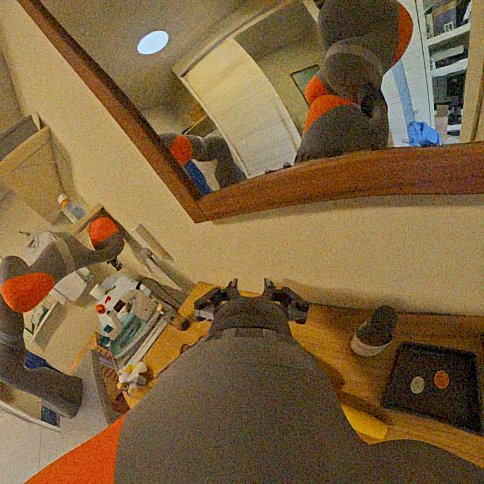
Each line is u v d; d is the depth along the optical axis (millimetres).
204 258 394
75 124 235
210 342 74
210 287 488
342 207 126
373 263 137
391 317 90
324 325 225
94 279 1547
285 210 173
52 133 325
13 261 267
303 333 240
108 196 448
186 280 645
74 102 175
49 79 115
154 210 350
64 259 402
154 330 508
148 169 249
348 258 160
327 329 217
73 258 432
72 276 1257
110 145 245
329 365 173
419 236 72
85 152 314
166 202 299
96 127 218
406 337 102
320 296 247
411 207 68
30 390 226
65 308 1306
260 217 204
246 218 220
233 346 64
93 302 1527
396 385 69
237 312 116
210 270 430
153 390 51
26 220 1008
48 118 258
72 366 1127
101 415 293
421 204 56
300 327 252
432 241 58
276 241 219
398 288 123
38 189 561
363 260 146
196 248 377
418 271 87
